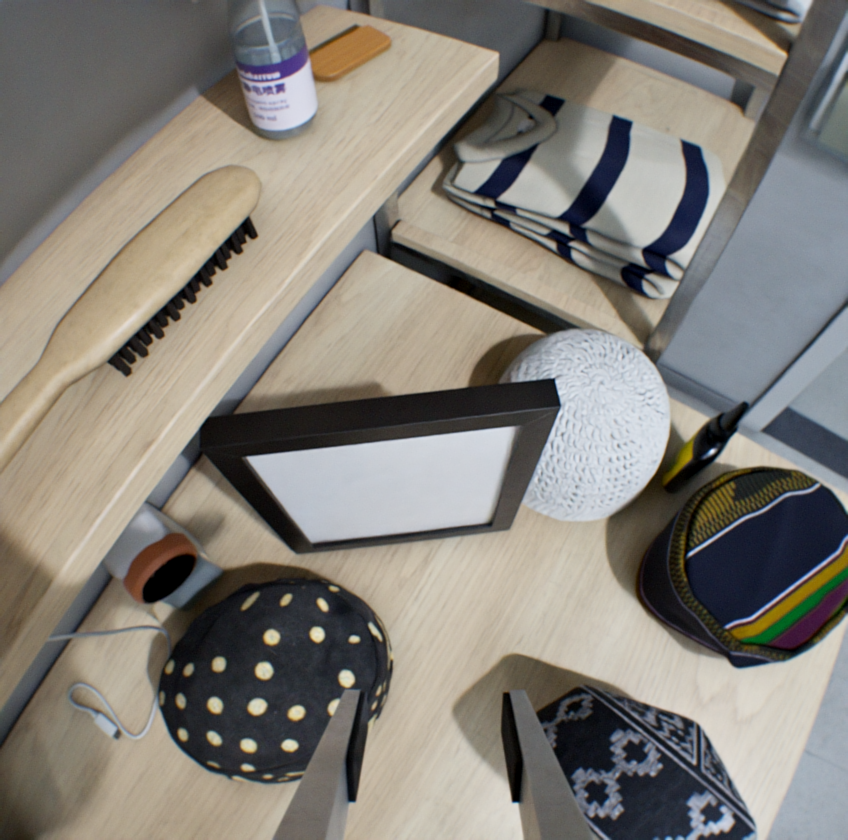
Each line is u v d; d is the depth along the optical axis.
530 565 0.578
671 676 0.527
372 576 0.577
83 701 0.522
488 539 0.591
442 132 0.395
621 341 0.565
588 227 0.655
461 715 0.520
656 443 0.533
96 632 0.413
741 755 0.490
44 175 0.319
